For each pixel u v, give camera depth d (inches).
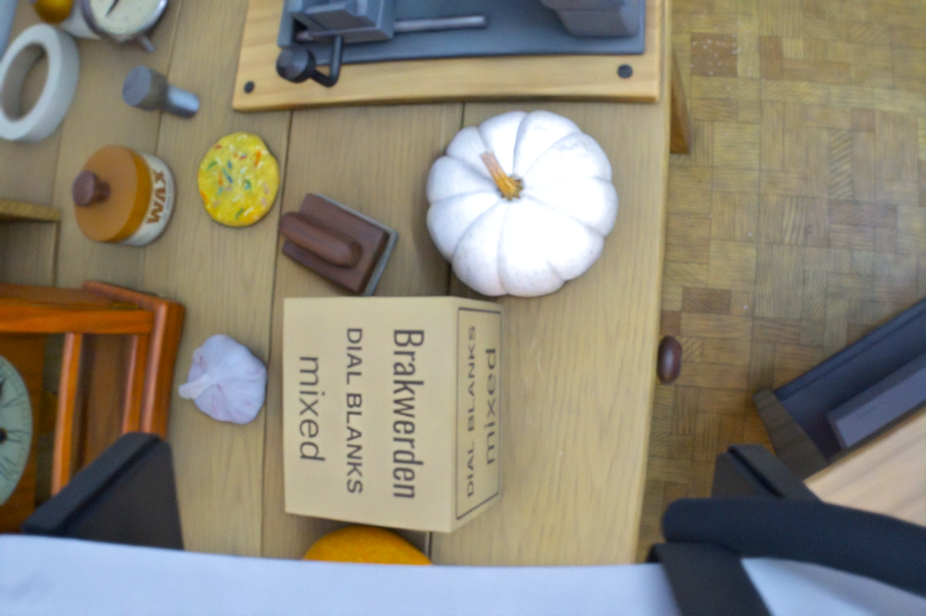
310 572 2.08
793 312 43.71
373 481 15.58
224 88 21.42
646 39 17.00
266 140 20.84
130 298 20.62
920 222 41.25
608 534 17.57
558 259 16.04
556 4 14.89
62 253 23.45
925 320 35.92
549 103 18.33
